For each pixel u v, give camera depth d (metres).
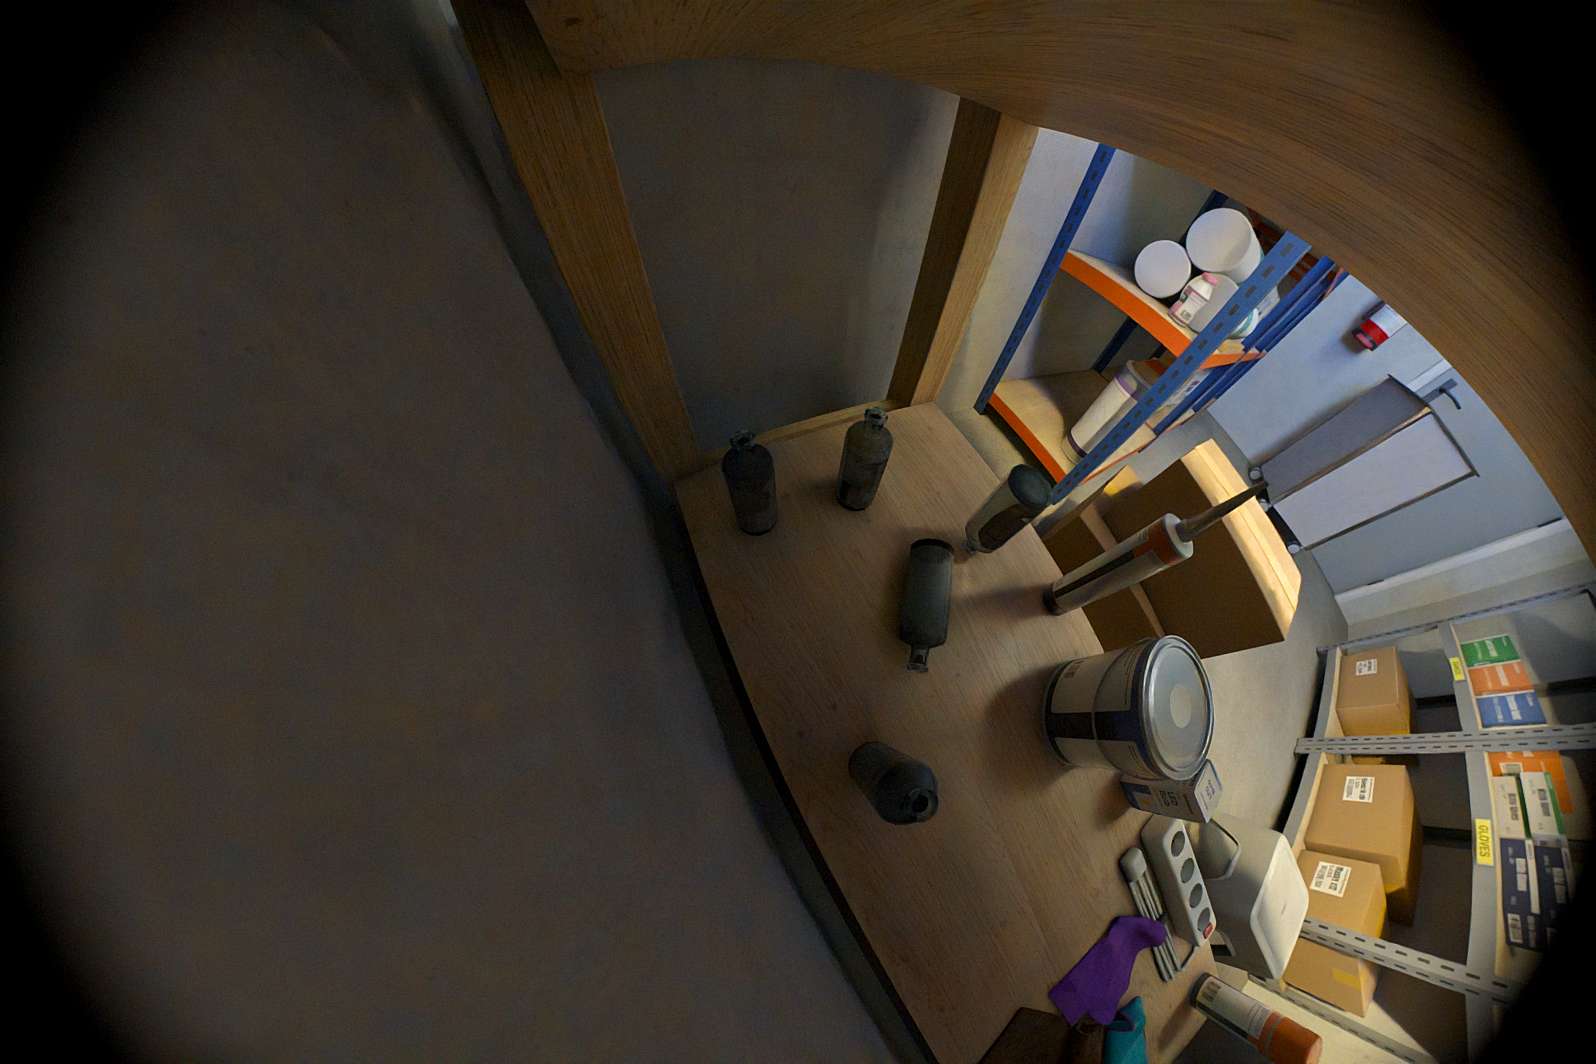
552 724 0.102
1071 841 0.253
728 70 0.133
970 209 0.236
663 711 0.223
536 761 0.083
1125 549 0.250
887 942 0.222
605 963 0.052
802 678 0.358
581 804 0.092
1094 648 0.360
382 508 0.053
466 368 0.101
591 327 0.230
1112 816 0.257
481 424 0.111
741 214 0.285
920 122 0.209
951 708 0.340
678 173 0.216
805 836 0.465
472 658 0.075
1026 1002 0.157
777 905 0.202
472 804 0.051
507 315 0.144
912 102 0.185
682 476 0.470
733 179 0.242
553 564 0.153
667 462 0.432
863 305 0.475
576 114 0.086
